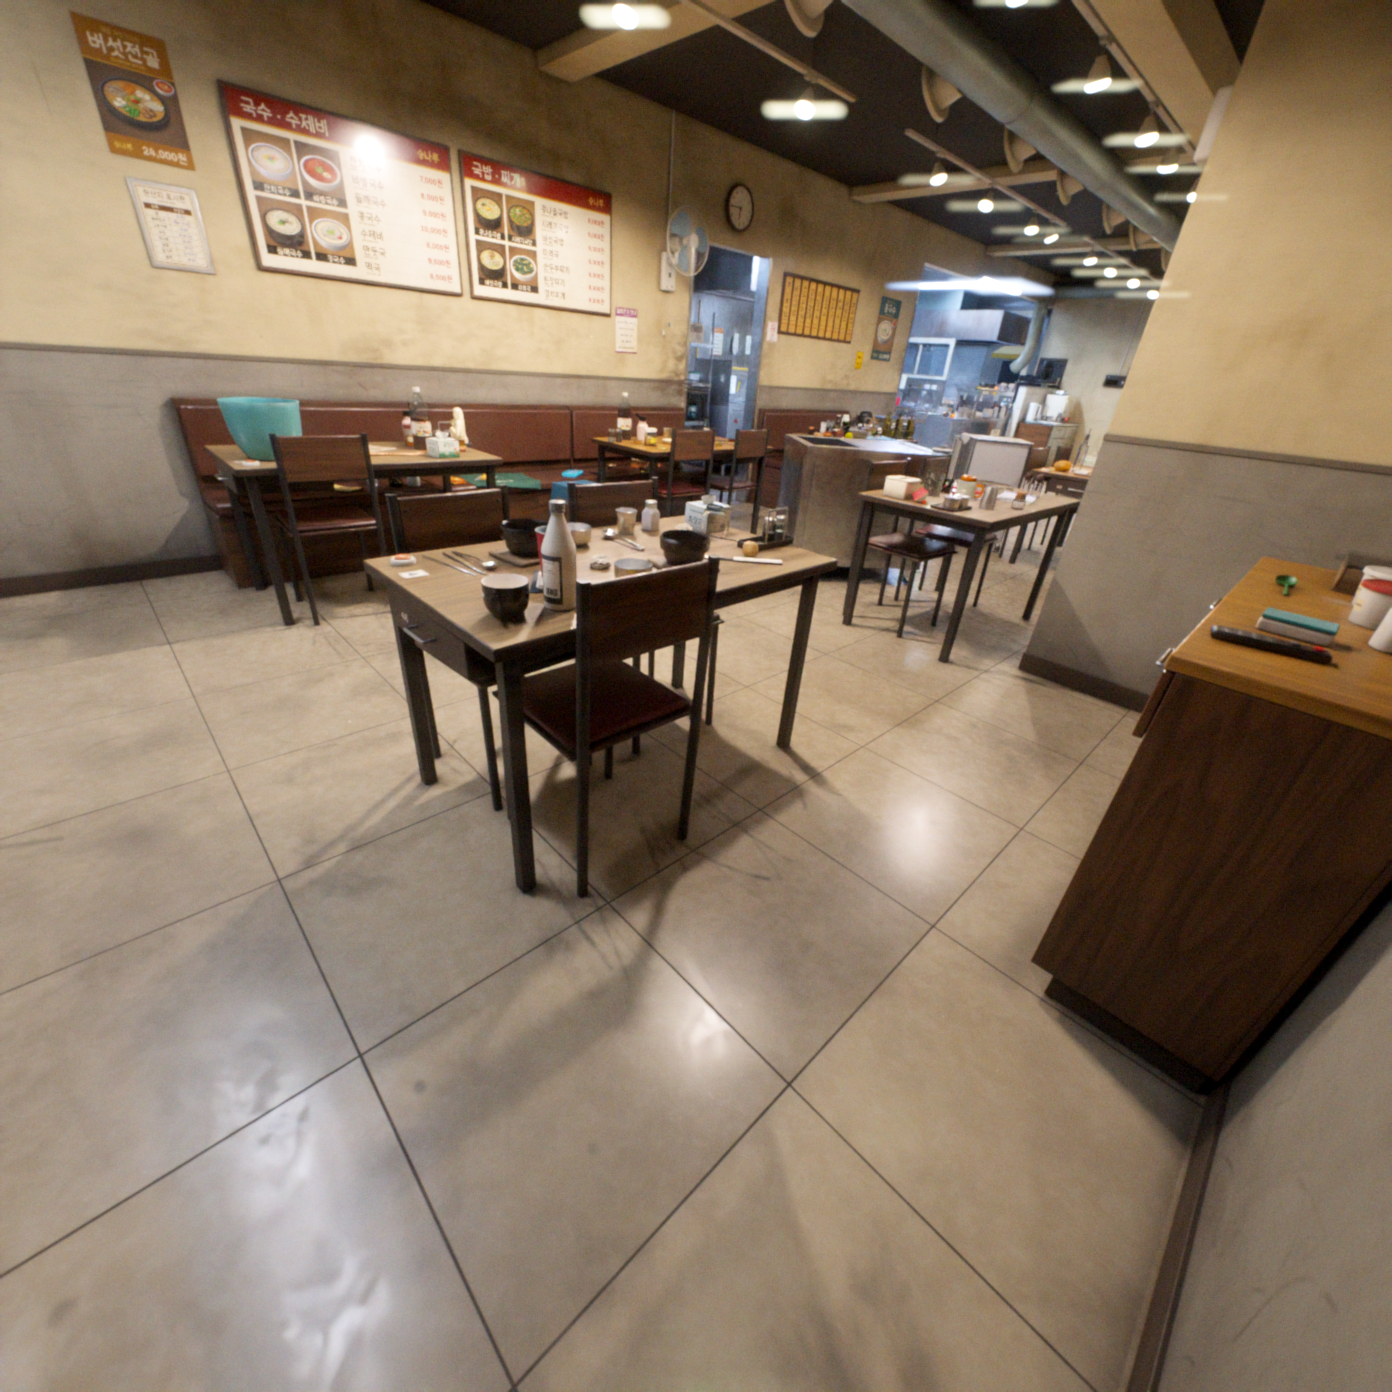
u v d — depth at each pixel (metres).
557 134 3.816
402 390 3.780
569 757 1.377
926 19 2.499
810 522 3.914
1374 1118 0.675
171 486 3.217
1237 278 2.155
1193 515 2.423
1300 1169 0.765
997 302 10.273
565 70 3.591
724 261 6.699
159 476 3.170
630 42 3.212
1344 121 1.895
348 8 2.978
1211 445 2.328
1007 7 2.802
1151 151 4.163
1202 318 2.247
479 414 4.066
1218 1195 0.957
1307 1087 0.868
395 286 3.530
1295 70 1.935
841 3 2.875
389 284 3.507
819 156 4.923
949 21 2.570
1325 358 2.061
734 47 3.350
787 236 5.364
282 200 3.067
